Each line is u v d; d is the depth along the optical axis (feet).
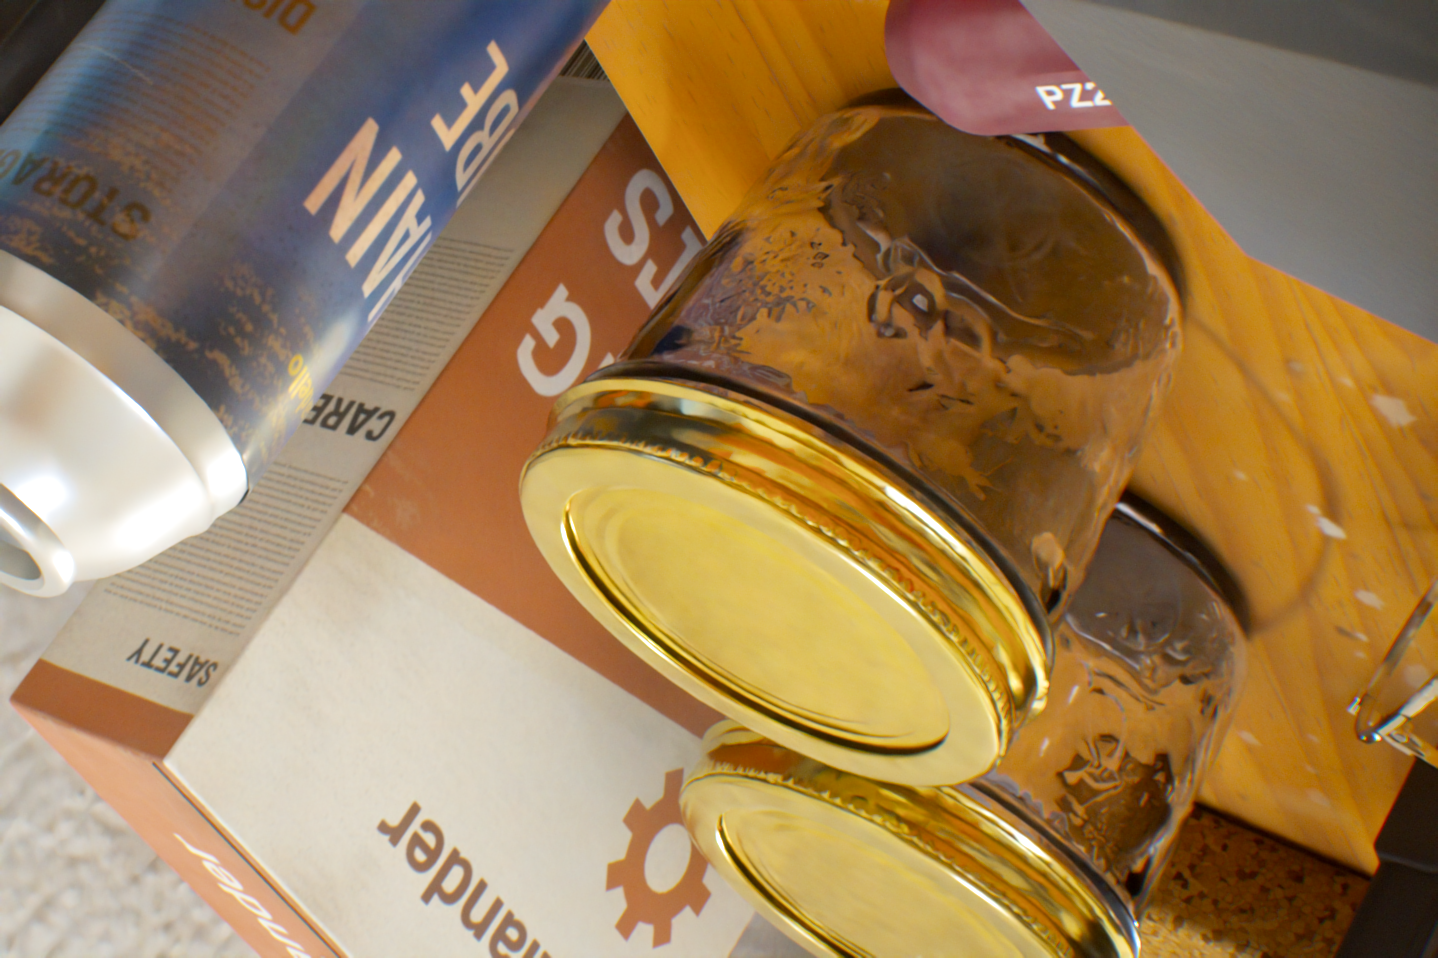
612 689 1.757
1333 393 1.462
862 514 1.285
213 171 1.146
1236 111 0.273
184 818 1.578
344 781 1.602
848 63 1.478
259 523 1.601
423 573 1.624
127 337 1.118
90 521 1.136
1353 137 0.256
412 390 1.615
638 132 1.706
